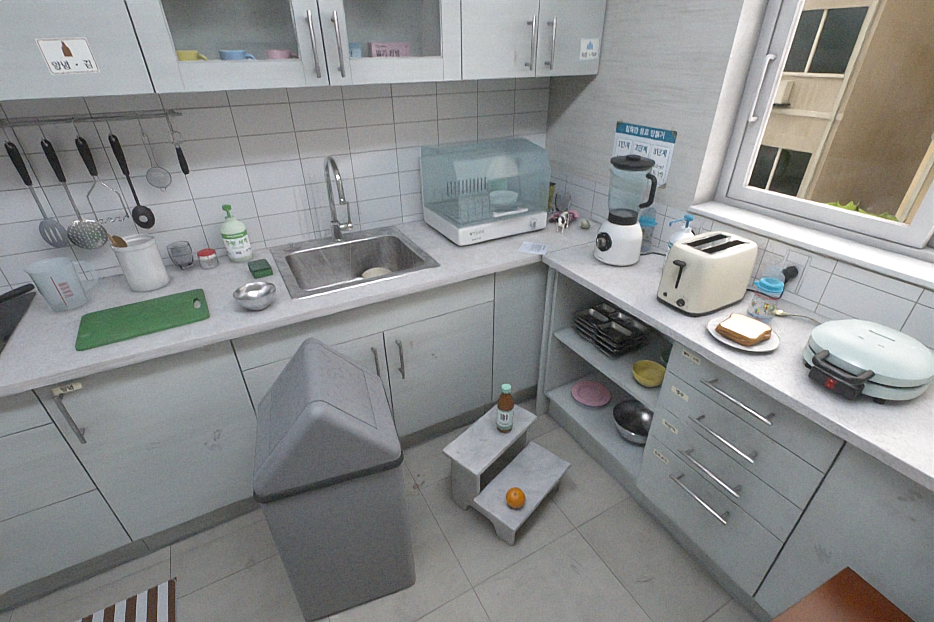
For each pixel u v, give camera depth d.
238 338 1.375
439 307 1.698
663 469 1.538
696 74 1.516
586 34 1.761
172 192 1.607
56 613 1.464
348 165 1.861
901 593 0.986
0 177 1.376
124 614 1.453
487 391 2.048
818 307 1.365
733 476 1.294
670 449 1.485
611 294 1.485
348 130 1.800
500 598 1.495
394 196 2.019
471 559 1.609
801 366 1.146
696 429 1.368
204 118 1.556
